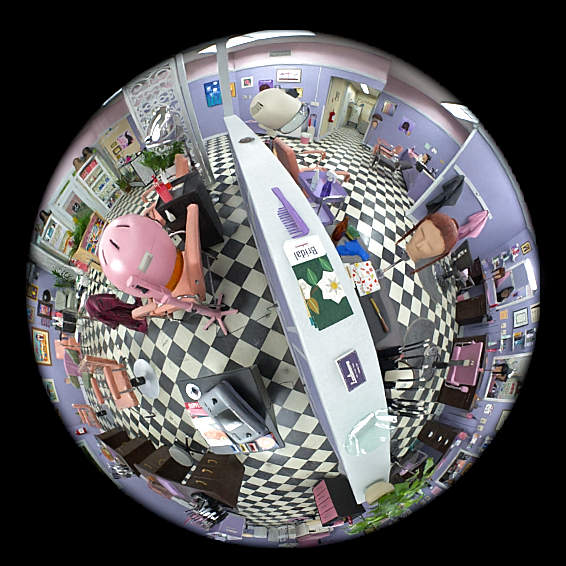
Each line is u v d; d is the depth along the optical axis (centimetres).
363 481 14.8
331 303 32.0
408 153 209.4
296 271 33.7
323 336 30.5
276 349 136.0
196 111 155.7
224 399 60.0
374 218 188.5
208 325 133.0
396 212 200.4
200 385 74.5
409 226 194.0
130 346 121.2
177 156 94.6
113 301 86.4
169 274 62.1
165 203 77.4
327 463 92.9
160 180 213.9
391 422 108.3
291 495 65.9
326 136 293.2
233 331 138.1
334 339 30.3
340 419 24.9
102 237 26.1
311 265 34.2
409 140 180.6
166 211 80.3
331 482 67.2
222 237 154.6
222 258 158.8
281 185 42.4
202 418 65.6
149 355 122.4
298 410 118.8
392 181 228.6
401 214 200.8
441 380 119.6
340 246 82.1
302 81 95.0
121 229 31.3
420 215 177.1
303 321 31.2
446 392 96.3
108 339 116.6
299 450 101.8
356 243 83.5
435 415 95.2
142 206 189.2
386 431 22.5
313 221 38.4
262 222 37.6
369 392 26.8
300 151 239.1
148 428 85.9
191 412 66.4
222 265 156.6
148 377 111.0
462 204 87.1
